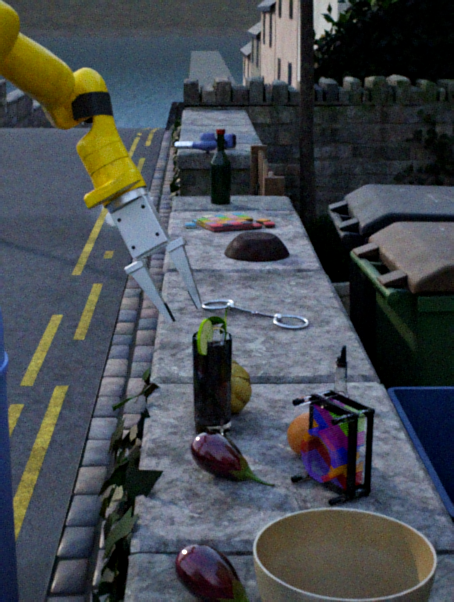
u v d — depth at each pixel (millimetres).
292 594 953
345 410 1360
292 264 2673
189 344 2033
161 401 1740
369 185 3300
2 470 2551
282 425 1633
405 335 2436
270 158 6936
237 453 1433
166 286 2472
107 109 1577
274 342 2045
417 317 2337
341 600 933
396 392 2051
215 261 2705
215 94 6829
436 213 2865
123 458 1642
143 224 1577
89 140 1566
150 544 1279
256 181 4656
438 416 2065
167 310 1590
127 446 1738
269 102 6838
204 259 2728
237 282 2500
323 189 7001
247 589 1176
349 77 6993
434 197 3107
